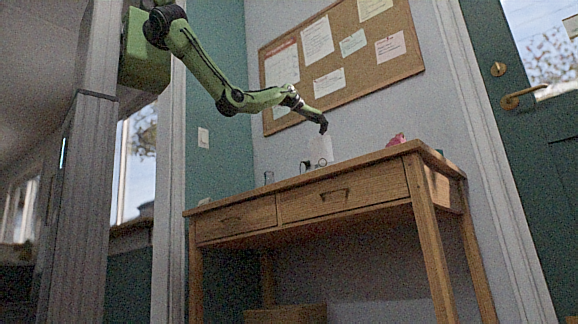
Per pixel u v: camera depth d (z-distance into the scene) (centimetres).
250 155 225.3
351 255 170.5
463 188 141.8
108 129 101.4
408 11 176.1
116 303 291.3
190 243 161.2
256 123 231.6
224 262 185.3
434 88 161.8
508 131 140.0
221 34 236.1
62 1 277.2
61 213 90.4
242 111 128.8
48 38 314.0
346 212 115.2
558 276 121.5
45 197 449.1
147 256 277.1
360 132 181.4
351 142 183.5
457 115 153.0
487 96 147.1
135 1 283.6
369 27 189.8
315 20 215.7
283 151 211.7
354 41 193.9
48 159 471.4
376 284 160.0
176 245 164.3
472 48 154.9
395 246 158.2
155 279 162.7
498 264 132.6
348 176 117.0
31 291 410.4
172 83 191.0
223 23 241.1
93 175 95.1
